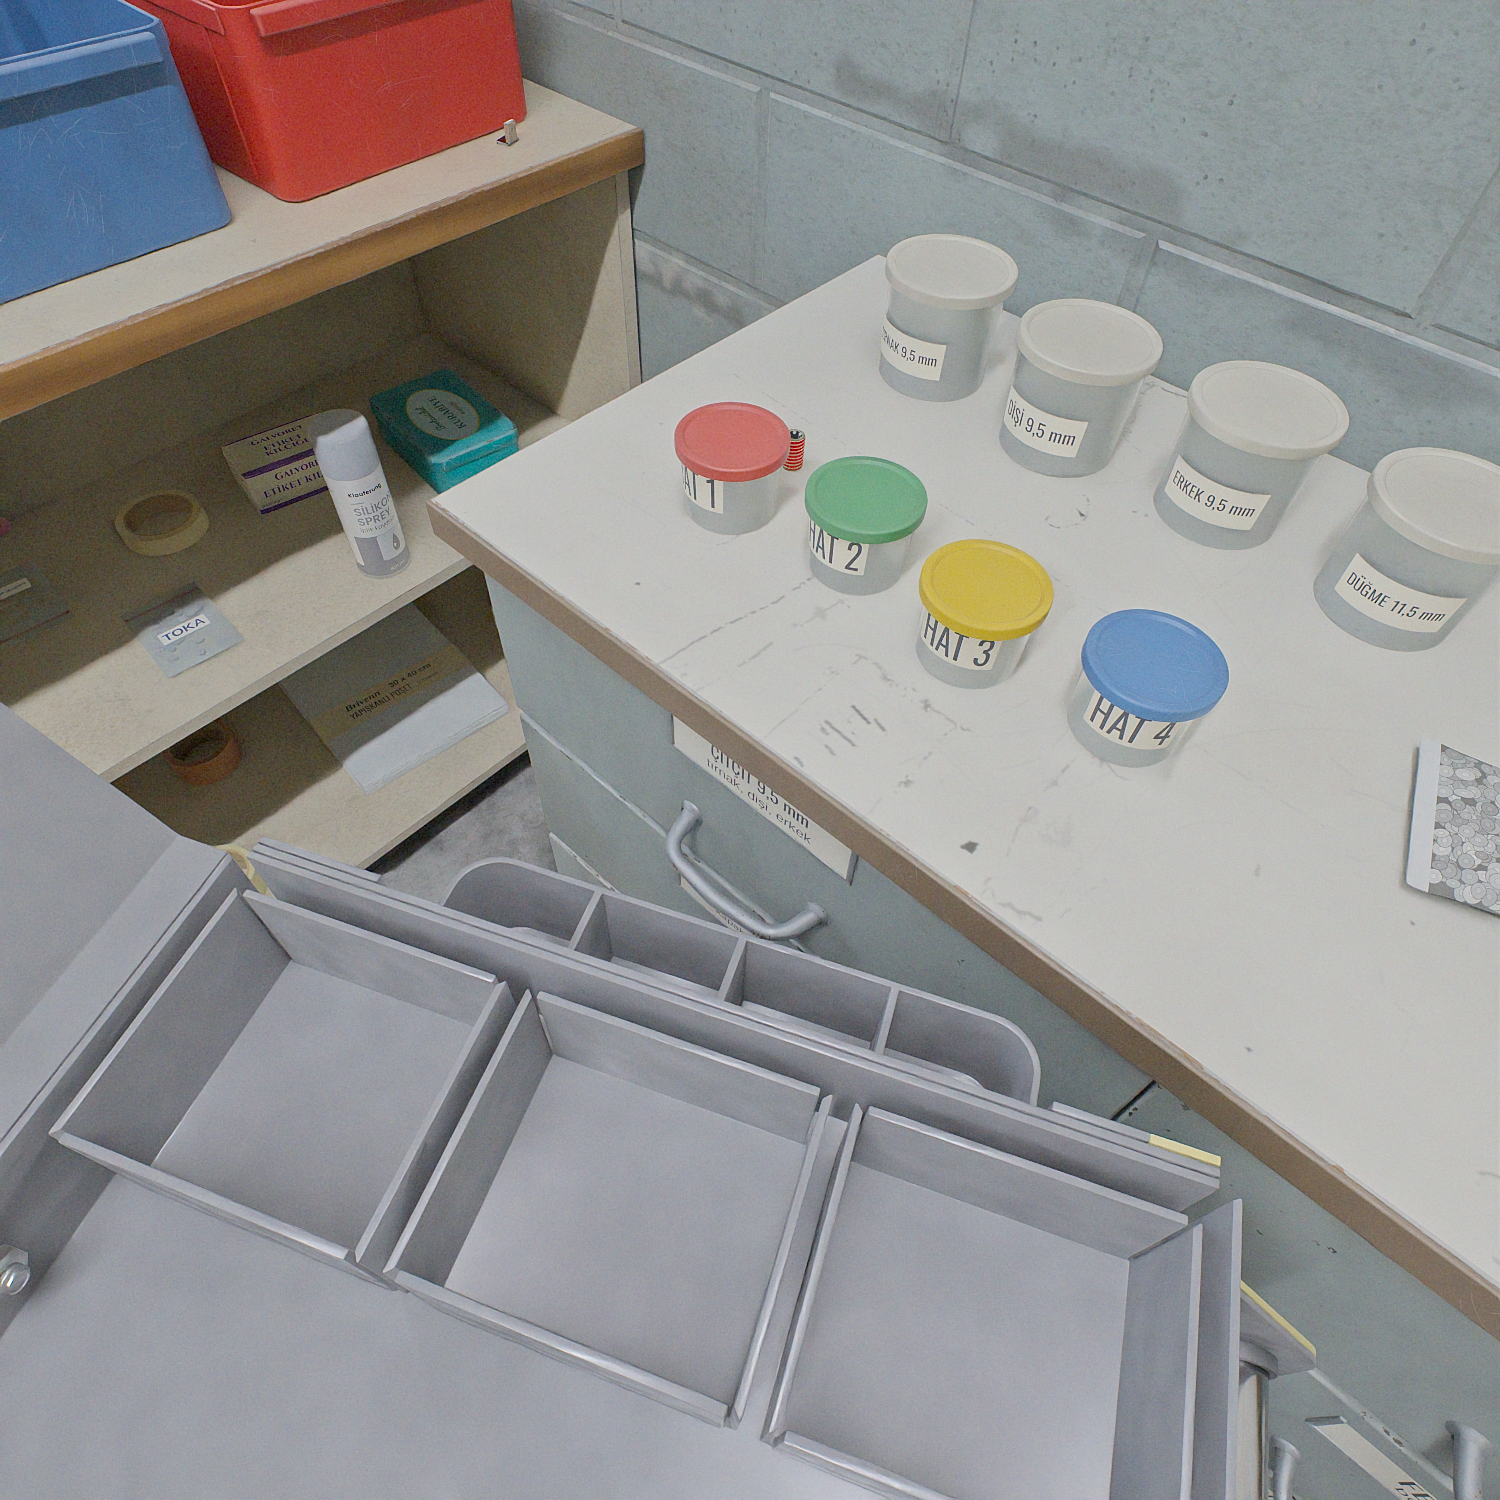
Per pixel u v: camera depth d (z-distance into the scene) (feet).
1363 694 1.935
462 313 4.721
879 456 2.360
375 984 1.211
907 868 1.682
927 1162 1.041
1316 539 2.225
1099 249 2.543
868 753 1.802
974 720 1.859
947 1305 1.039
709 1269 1.053
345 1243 1.056
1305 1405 1.947
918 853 1.673
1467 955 1.590
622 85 3.315
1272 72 2.077
